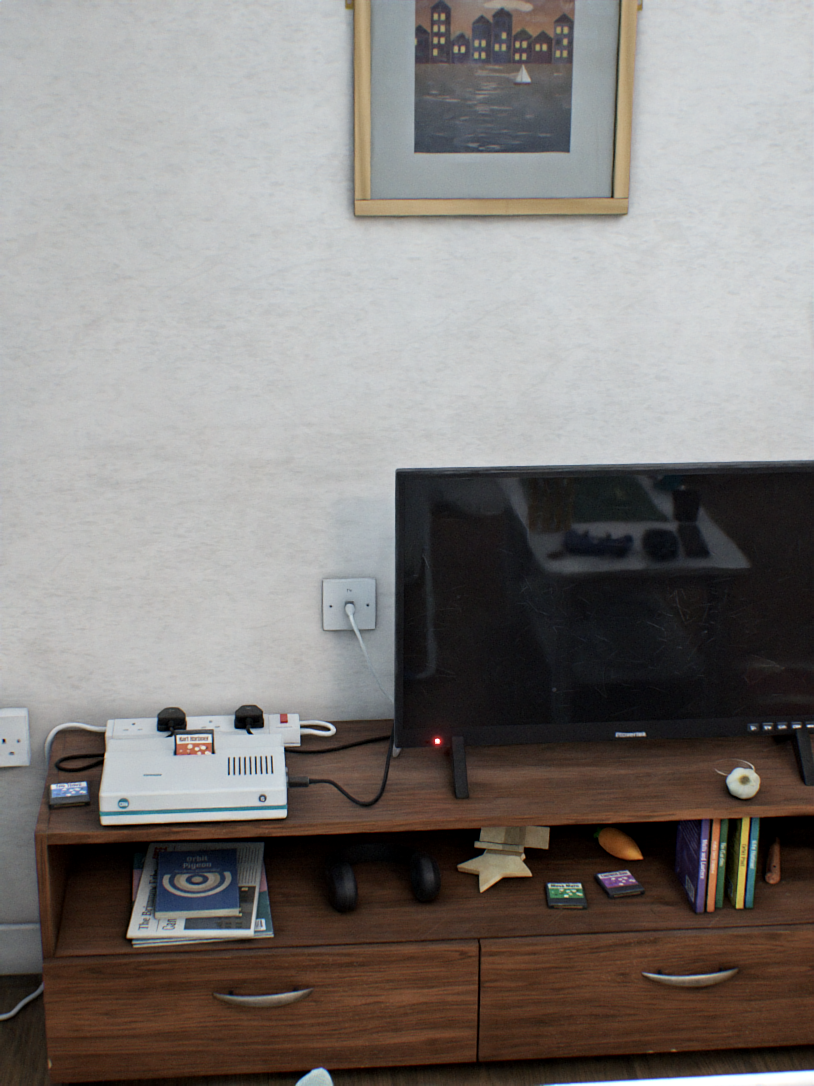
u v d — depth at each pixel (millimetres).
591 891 2810
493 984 2684
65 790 2666
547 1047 2728
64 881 2787
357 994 2666
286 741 2835
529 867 2882
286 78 2623
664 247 2758
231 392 2765
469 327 2768
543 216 2724
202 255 2694
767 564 2672
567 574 2646
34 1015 2924
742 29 2664
